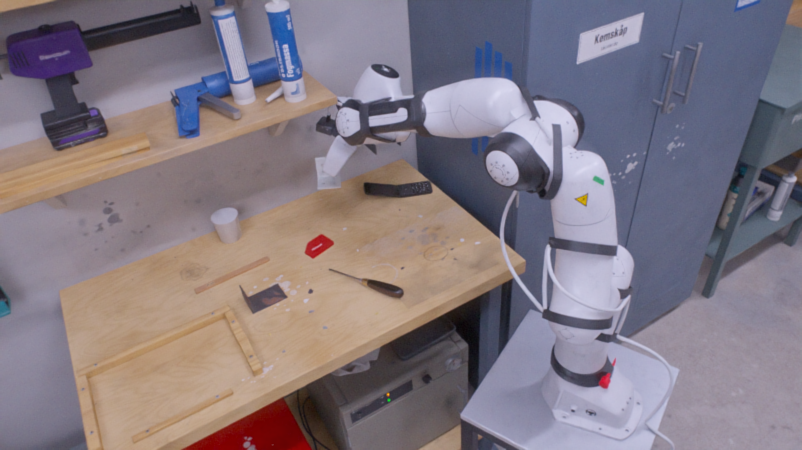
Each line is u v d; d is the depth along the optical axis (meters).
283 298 1.393
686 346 2.302
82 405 1.171
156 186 1.472
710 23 1.509
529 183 0.985
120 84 1.303
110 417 1.168
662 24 1.409
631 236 1.876
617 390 1.253
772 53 1.753
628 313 2.184
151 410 1.174
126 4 1.228
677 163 1.795
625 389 1.266
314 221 1.626
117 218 1.460
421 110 1.105
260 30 1.406
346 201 1.690
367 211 1.645
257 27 1.398
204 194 1.554
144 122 1.295
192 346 1.299
